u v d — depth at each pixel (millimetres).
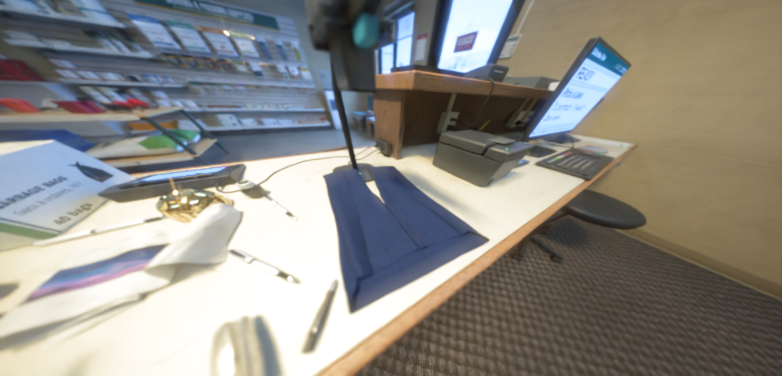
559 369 536
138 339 133
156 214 257
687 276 858
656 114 840
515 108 856
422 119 591
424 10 1656
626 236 1099
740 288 815
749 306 741
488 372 522
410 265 200
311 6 125
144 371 118
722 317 696
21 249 195
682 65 737
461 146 369
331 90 2971
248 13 2095
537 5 1018
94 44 1778
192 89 2350
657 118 842
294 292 169
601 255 950
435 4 1539
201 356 126
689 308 720
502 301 707
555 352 572
